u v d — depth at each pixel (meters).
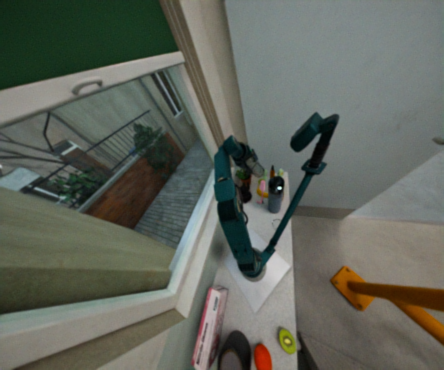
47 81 0.141
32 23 0.132
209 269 0.506
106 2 0.191
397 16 0.265
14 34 0.123
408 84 0.341
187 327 0.375
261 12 0.319
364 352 0.655
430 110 0.368
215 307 0.398
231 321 0.438
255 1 0.308
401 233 0.875
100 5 0.185
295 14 0.306
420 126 0.407
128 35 0.224
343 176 0.687
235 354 0.322
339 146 0.555
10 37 0.121
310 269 0.980
